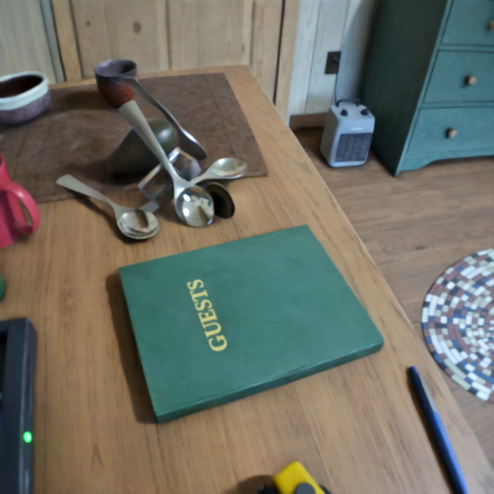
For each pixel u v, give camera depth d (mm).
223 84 823
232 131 697
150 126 539
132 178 600
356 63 1986
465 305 1408
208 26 1703
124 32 1632
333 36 1861
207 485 328
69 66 1650
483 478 333
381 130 1957
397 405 383
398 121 1811
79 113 729
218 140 676
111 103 731
